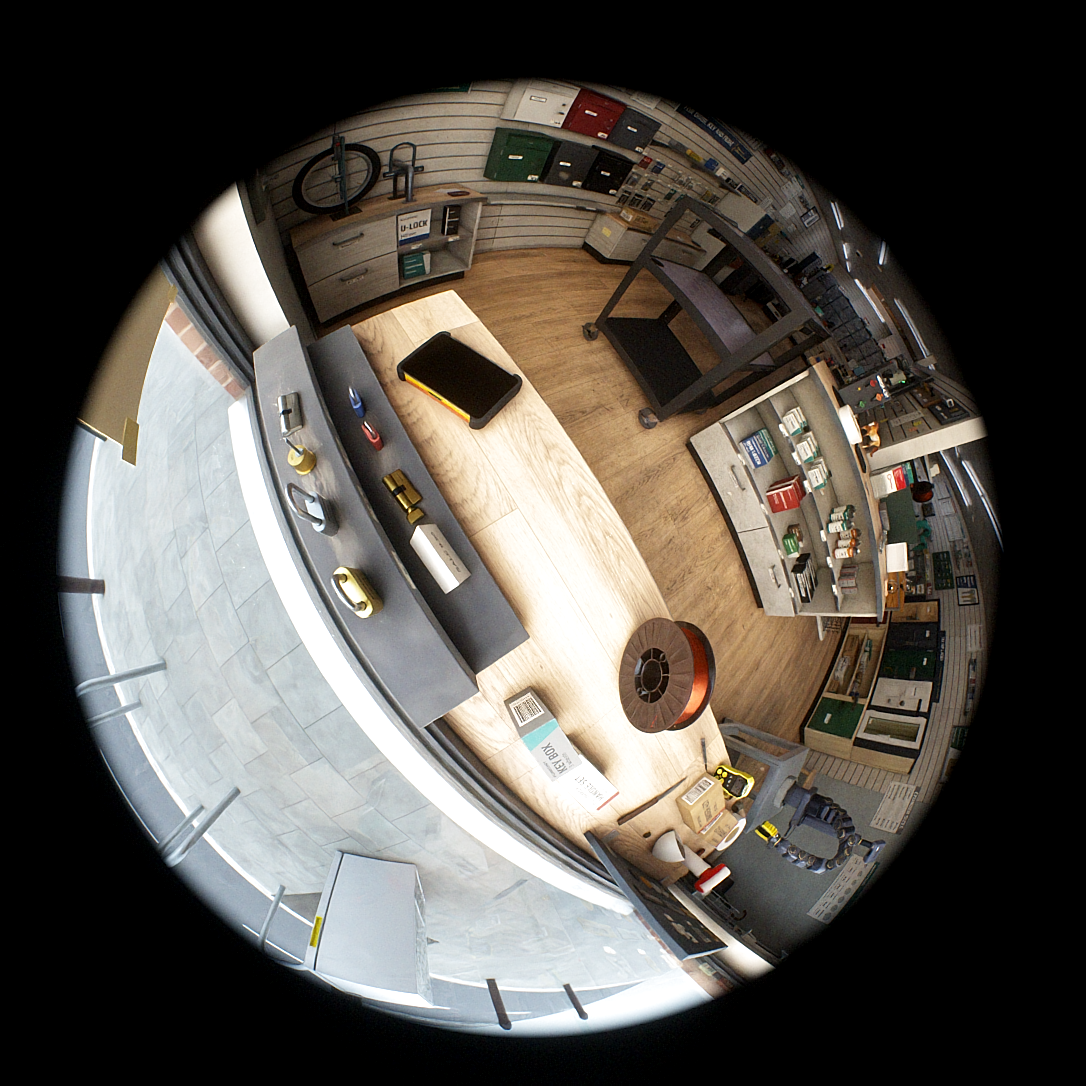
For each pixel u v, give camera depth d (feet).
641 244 4.376
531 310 4.317
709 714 1.972
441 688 1.078
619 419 4.488
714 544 4.805
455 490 1.618
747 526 4.338
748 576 4.992
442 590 1.336
